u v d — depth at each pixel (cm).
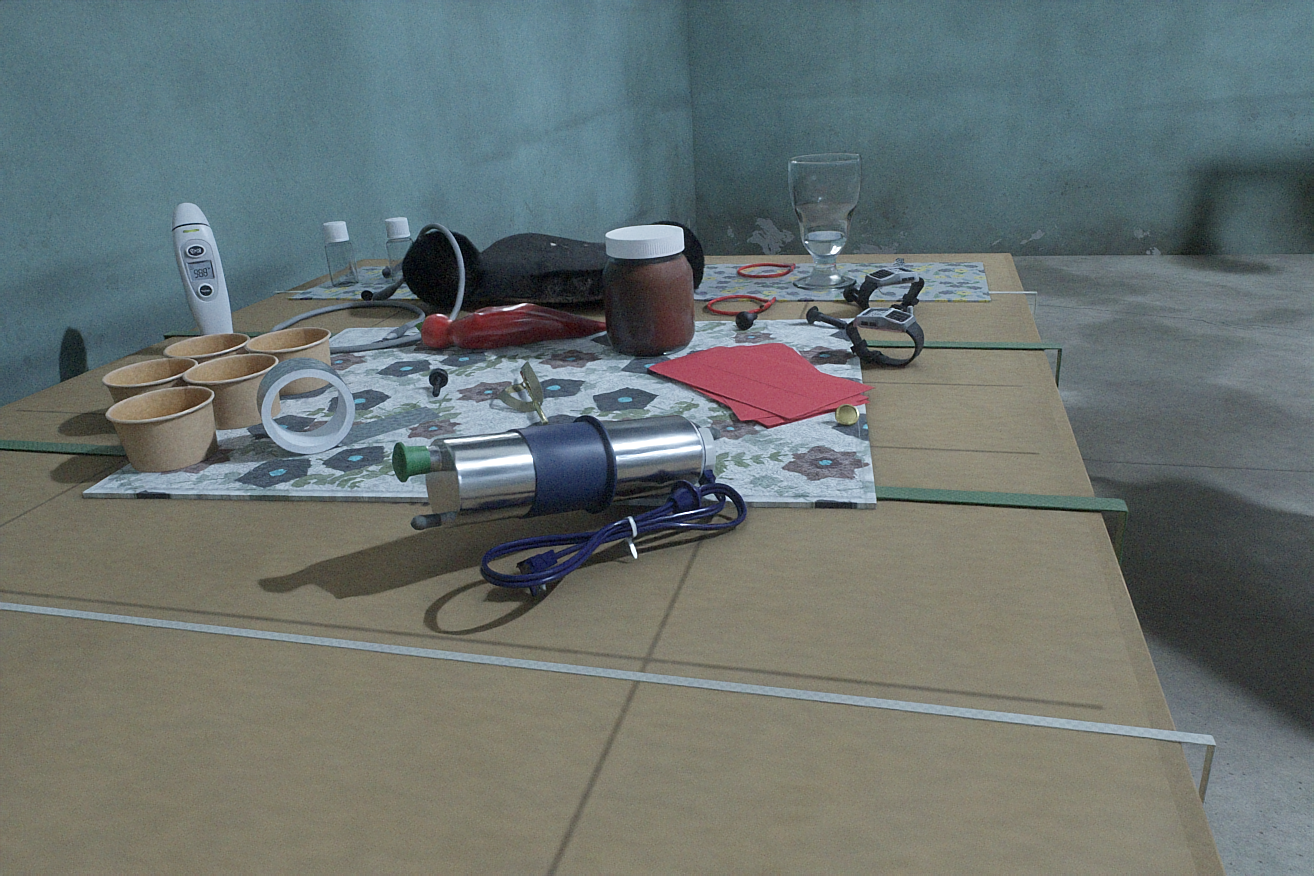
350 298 120.6
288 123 141.7
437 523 51.8
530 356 91.8
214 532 61.8
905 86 344.5
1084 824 34.9
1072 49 325.9
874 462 65.2
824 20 343.3
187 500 66.7
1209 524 162.5
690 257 102.9
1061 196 344.8
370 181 162.9
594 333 96.7
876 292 106.4
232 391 76.8
